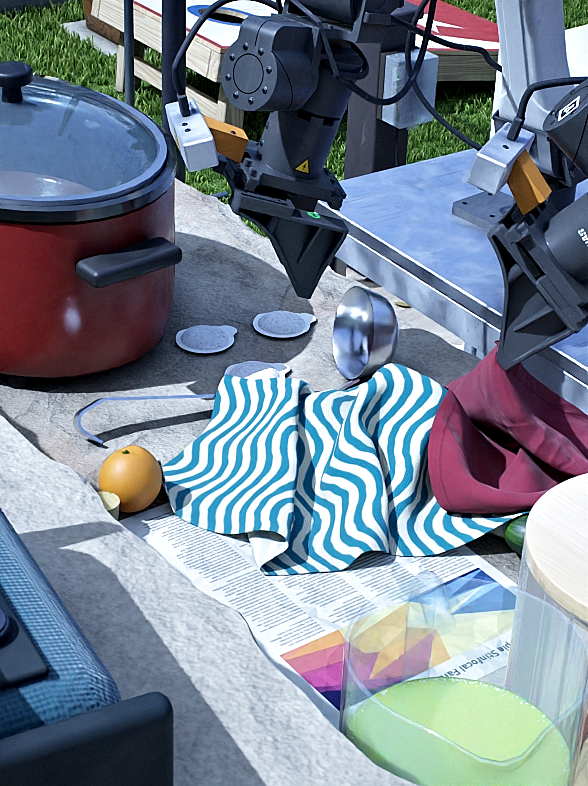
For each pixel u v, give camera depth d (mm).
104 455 1376
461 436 1313
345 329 1528
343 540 1269
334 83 1335
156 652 700
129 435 1404
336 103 1347
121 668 690
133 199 1386
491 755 834
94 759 506
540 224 1255
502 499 1261
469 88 4758
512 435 1341
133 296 1435
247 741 655
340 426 1364
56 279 1392
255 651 703
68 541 765
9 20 5069
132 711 509
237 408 1407
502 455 1385
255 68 1283
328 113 1348
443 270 1669
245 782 636
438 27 4814
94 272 1364
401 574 1251
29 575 580
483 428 1432
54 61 4838
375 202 1805
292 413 1356
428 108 1676
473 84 4762
